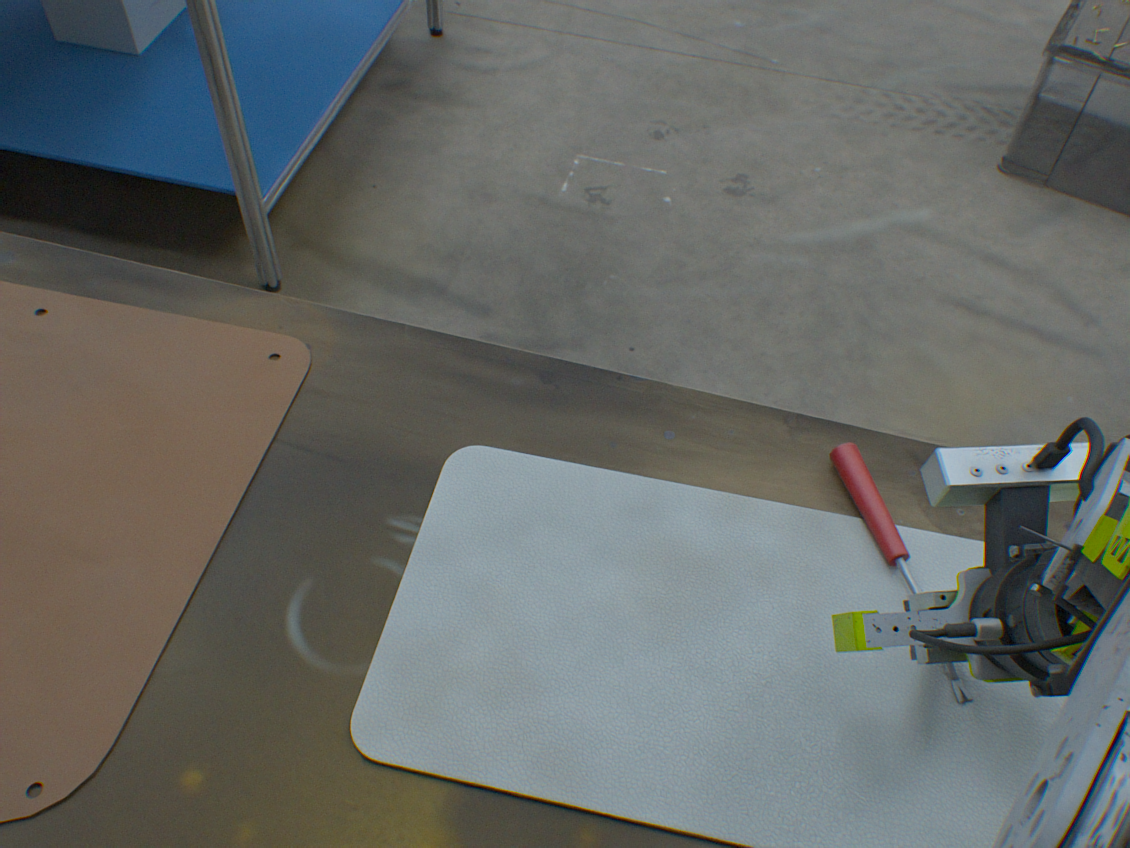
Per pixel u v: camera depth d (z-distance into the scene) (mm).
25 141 2070
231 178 2016
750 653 659
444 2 2904
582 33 2823
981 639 527
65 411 769
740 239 2299
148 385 787
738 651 659
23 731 613
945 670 655
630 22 2868
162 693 634
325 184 2375
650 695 638
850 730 628
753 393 2009
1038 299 2205
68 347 809
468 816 593
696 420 787
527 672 646
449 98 2608
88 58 2264
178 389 786
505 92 2633
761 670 651
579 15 2883
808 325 2133
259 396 784
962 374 2059
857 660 658
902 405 2002
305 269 2193
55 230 2246
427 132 2514
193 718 625
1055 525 735
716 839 586
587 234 2293
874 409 1993
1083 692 243
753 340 2101
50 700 626
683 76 2705
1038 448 566
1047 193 2438
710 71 2724
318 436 765
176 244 2230
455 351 824
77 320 828
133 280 864
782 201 2388
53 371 793
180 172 2023
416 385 800
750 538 714
